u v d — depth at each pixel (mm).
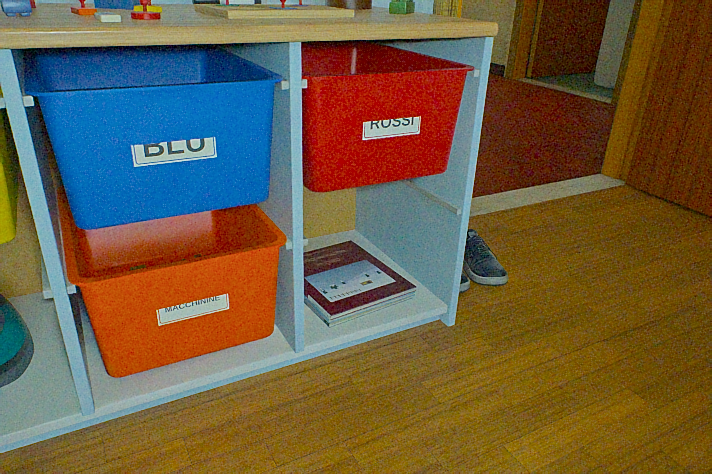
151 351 851
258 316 921
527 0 3764
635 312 1223
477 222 1641
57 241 750
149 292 802
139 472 793
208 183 784
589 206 1788
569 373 1026
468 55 940
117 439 847
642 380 1015
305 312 1094
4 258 1071
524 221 1660
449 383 989
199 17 781
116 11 827
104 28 626
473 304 1230
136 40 644
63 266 774
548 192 1892
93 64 994
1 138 690
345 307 1061
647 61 1855
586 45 4195
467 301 1241
